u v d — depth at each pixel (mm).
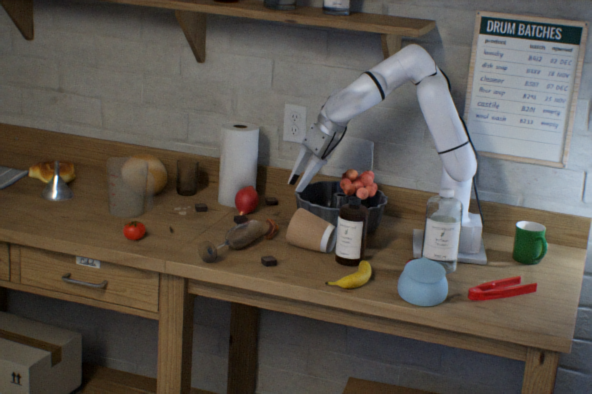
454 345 2383
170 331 2600
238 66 2995
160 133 3141
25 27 3138
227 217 2841
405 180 2926
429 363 3063
